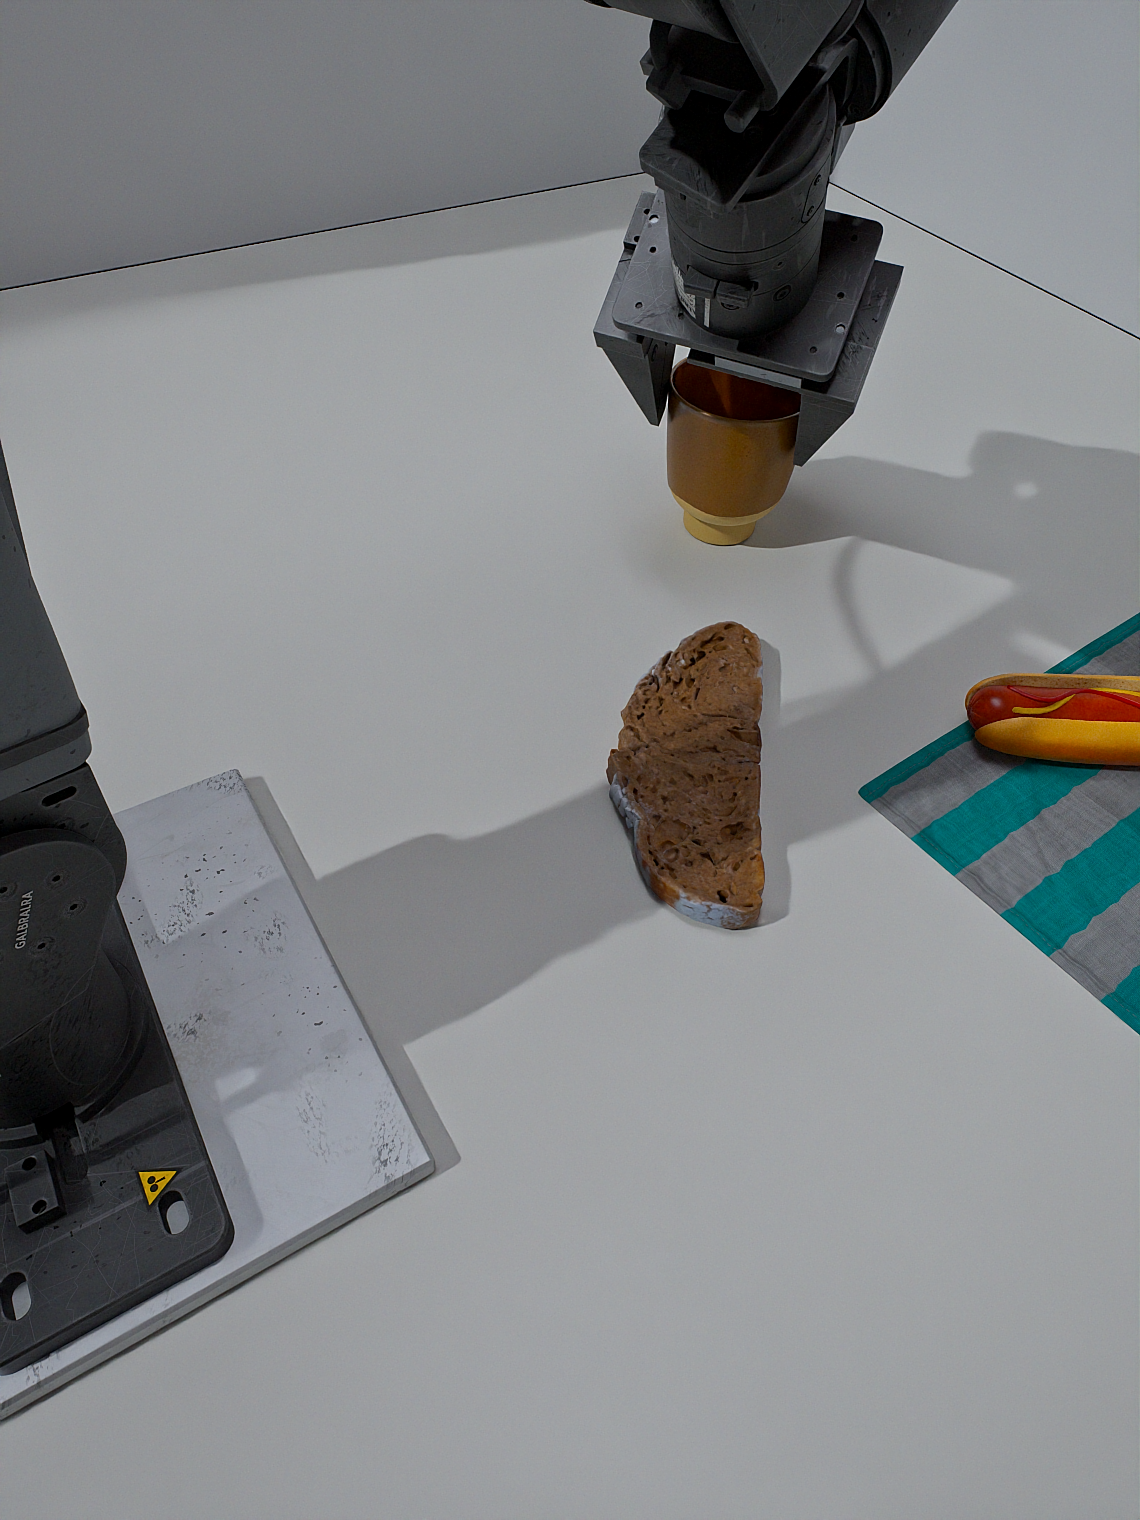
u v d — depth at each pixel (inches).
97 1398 11.73
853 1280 12.88
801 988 15.65
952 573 22.86
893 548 23.42
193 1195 12.51
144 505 23.46
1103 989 15.79
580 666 20.35
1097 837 17.83
